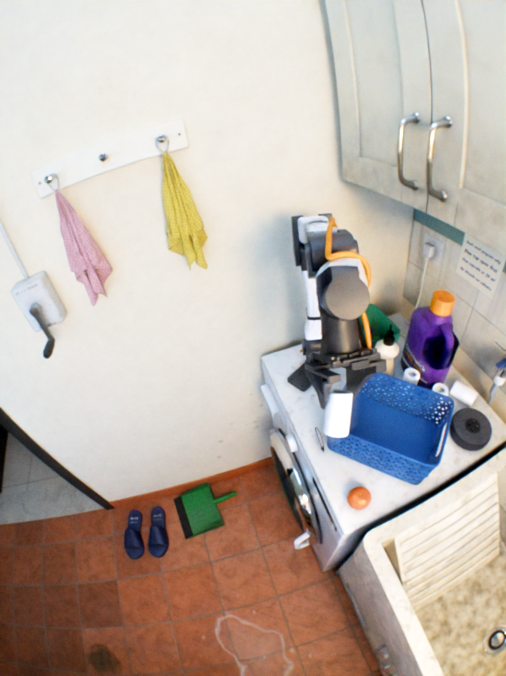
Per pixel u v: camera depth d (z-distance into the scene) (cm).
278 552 123.9
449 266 77.6
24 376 83.2
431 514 51.9
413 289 98.7
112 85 45.0
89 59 39.4
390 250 92.3
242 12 40.0
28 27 28.2
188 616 104.7
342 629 91.9
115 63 41.9
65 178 53.5
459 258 72.4
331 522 64.3
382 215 83.1
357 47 40.2
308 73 52.7
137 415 108.3
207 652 91.1
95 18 33.0
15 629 90.6
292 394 86.6
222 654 90.1
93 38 36.3
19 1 21.5
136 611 106.7
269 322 98.0
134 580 118.8
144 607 108.3
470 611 46.9
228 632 97.9
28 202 54.7
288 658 85.9
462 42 20.7
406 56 31.3
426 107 34.5
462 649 39.6
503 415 69.7
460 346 82.7
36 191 53.9
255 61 48.9
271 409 94.0
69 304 74.3
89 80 42.6
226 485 154.2
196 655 90.1
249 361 106.5
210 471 148.4
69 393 93.0
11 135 43.6
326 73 53.1
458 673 34.5
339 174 71.9
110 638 95.3
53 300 67.5
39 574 118.8
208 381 107.1
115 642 93.9
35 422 96.4
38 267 65.2
